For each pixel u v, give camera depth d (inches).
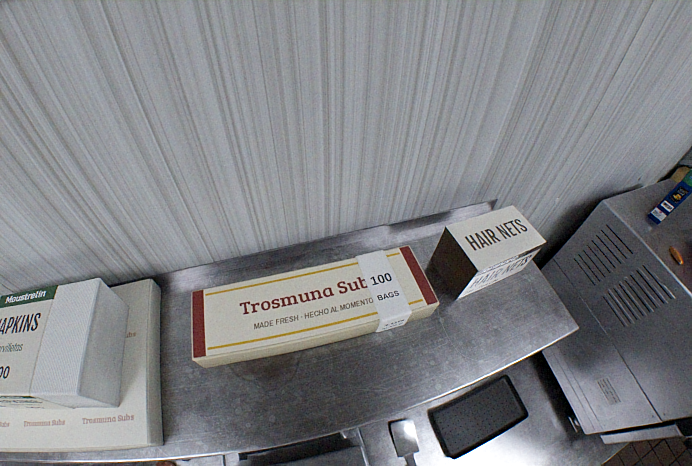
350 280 16.49
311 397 14.14
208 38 9.08
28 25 6.67
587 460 22.96
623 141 18.21
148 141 11.67
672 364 14.68
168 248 17.16
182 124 11.51
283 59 10.32
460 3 9.18
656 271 16.19
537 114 14.50
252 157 13.67
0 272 14.94
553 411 28.02
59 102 9.12
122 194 13.39
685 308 13.76
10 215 12.15
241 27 9.03
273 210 16.70
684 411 13.24
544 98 13.57
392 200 18.17
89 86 9.10
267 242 18.75
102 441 11.51
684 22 9.39
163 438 13.01
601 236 21.67
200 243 17.46
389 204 18.41
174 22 8.32
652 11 8.94
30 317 12.51
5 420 11.79
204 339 14.89
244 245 18.49
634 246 18.15
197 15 8.34
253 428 13.29
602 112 15.06
